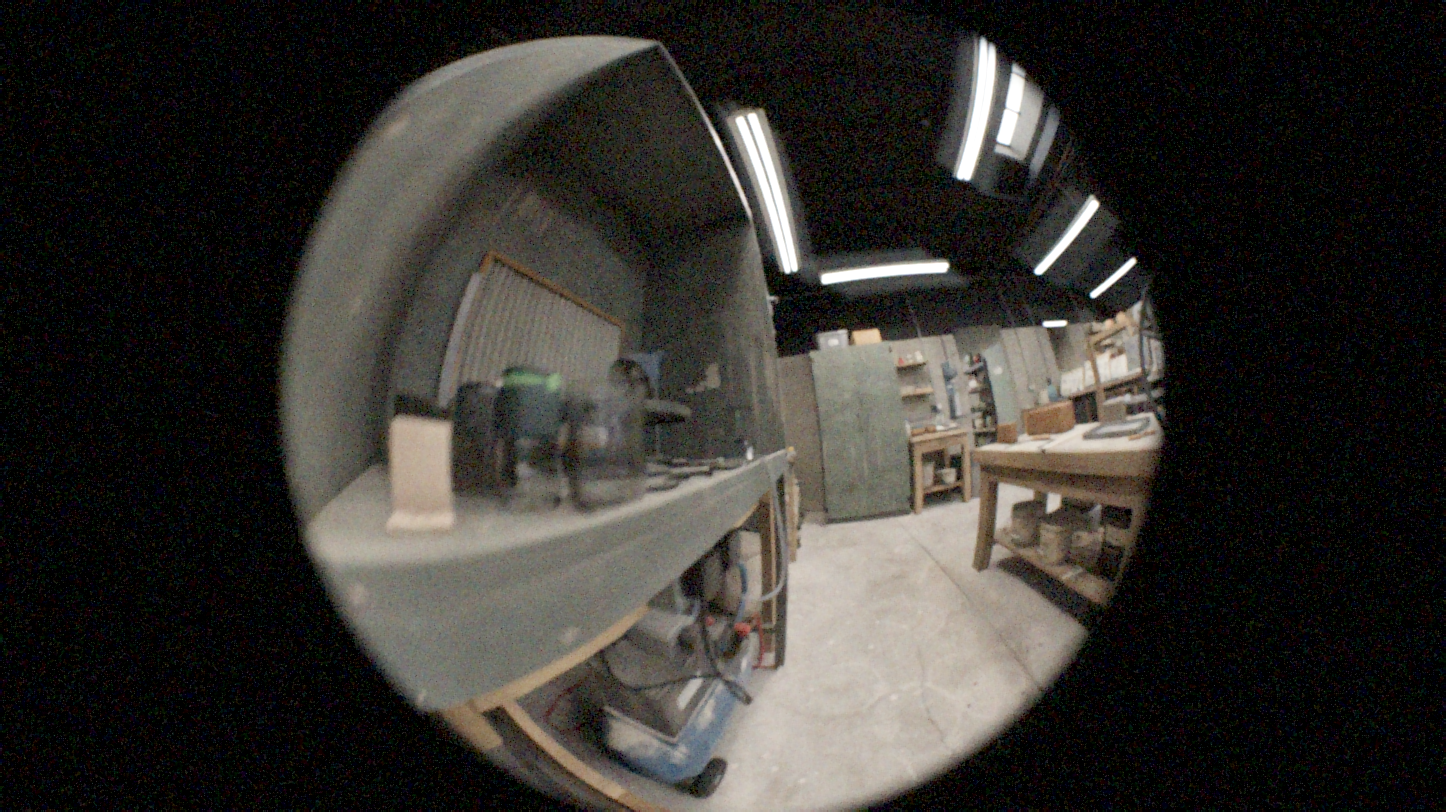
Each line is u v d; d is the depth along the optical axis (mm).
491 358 428
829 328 2975
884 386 2137
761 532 765
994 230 1303
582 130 449
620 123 467
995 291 2002
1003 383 2121
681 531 148
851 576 1120
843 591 987
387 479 84
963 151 513
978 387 2812
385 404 172
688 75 643
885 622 626
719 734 169
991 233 1329
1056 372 1371
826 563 1367
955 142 618
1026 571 353
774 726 248
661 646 276
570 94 229
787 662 554
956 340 3784
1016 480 516
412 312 226
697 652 286
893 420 2049
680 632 302
